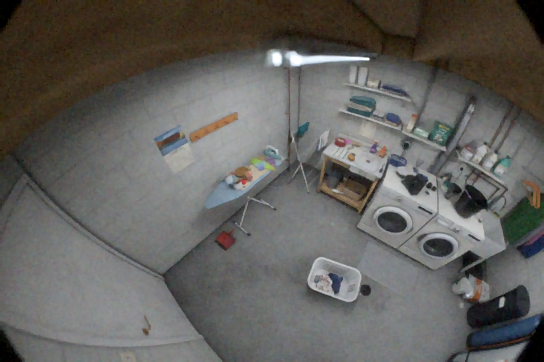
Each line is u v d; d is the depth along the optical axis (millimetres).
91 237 926
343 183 2685
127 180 1135
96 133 809
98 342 347
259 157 2173
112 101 814
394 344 1035
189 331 1228
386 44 1263
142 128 1078
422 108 1375
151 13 151
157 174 1349
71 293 421
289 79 2031
